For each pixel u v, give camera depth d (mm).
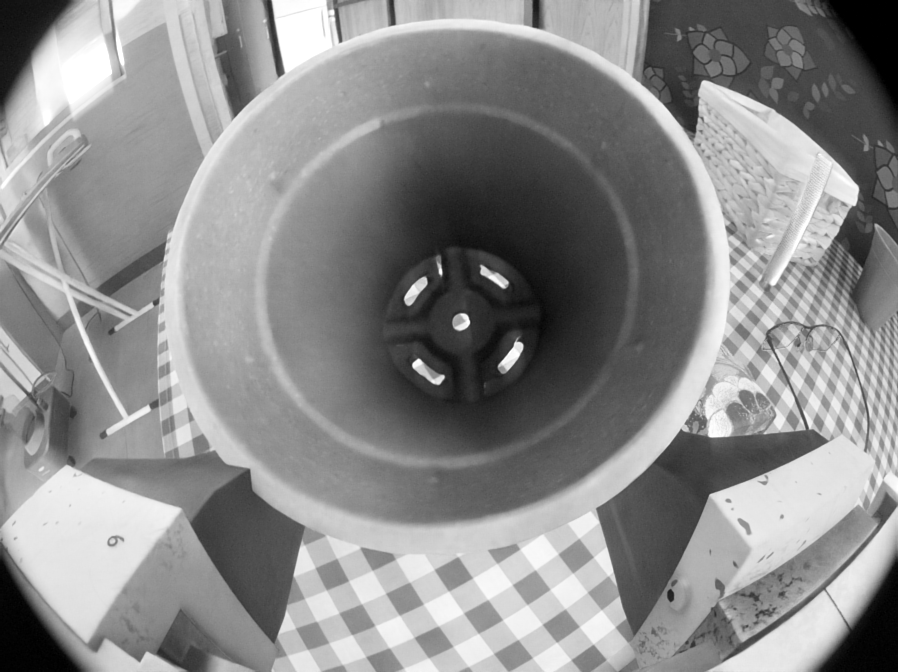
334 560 165
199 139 1316
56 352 1198
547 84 78
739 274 287
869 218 256
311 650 129
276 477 56
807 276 287
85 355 1203
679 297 61
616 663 117
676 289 63
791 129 283
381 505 58
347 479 65
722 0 289
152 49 830
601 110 73
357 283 143
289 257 103
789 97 307
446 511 56
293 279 105
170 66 959
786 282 280
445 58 80
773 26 237
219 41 2324
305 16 2530
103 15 486
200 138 1316
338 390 104
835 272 294
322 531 52
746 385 177
